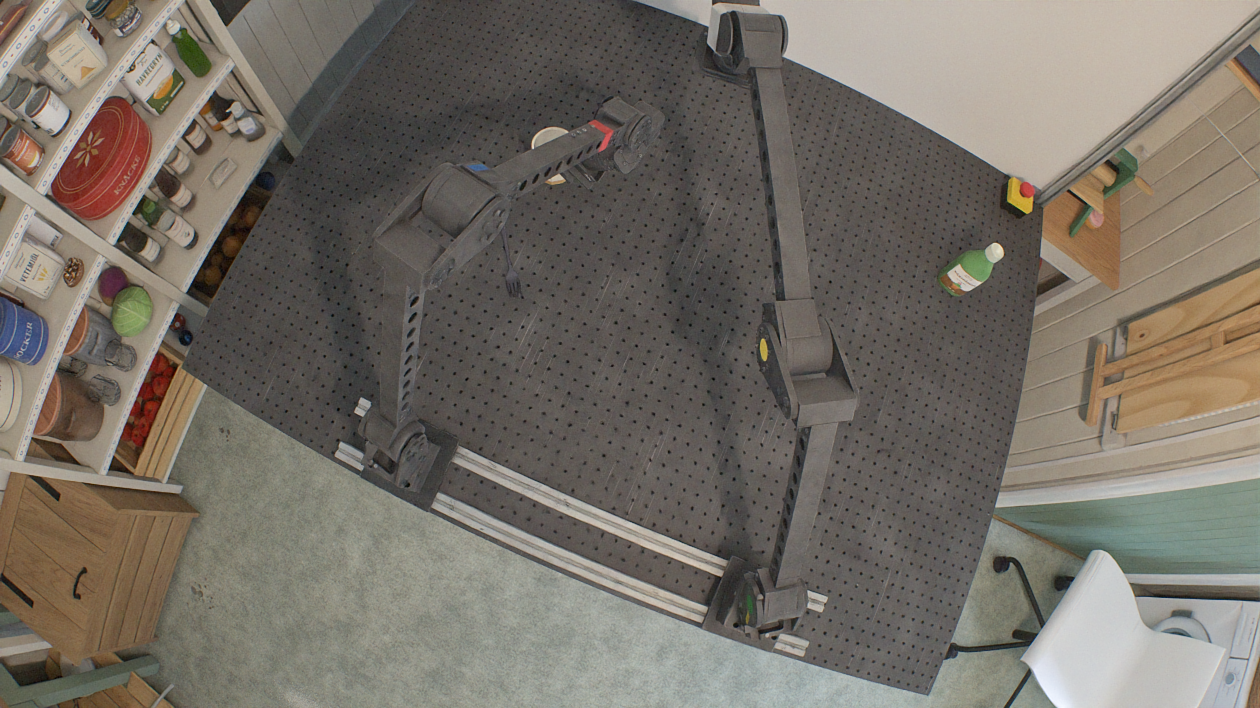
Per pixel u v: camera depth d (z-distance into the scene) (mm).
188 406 1708
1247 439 771
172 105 1194
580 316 1120
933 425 1119
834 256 1187
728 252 1171
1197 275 1075
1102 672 1346
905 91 1225
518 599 1820
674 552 1004
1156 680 1165
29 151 768
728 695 1784
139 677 1435
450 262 591
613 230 1165
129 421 1687
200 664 1646
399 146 1181
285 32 1496
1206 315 962
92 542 1239
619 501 1048
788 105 1270
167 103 1180
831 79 1302
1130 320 1346
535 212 1163
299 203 1138
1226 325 866
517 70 1244
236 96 1668
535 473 1049
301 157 1167
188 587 1713
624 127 882
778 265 715
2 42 572
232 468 1834
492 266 1132
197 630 1677
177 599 1695
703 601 1015
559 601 1828
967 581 1048
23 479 1163
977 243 1228
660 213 1180
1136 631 1377
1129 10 689
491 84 1231
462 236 588
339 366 1067
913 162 1264
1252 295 808
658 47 1284
